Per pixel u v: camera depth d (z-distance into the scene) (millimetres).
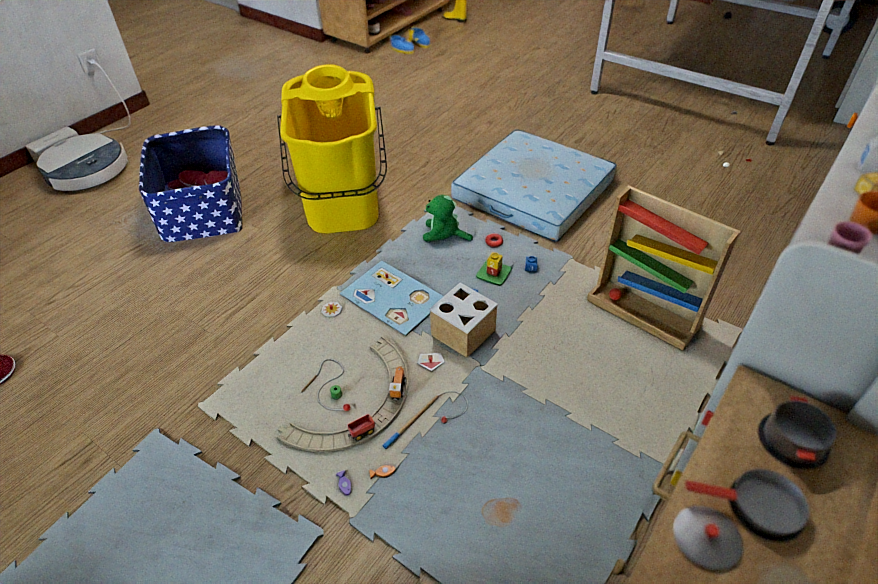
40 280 2278
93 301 2196
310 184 2239
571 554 1531
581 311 2089
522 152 2598
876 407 1130
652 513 1608
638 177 2623
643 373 1905
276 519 1613
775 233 2352
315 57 3487
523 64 3363
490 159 2579
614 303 2091
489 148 2806
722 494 1056
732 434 1172
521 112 3016
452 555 1537
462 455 1726
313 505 1647
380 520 1603
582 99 3087
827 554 1016
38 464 1755
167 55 3549
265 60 3476
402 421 1808
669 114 2966
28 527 1628
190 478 1700
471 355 1971
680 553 1022
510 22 3744
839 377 1177
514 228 2413
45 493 1693
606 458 1709
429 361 1950
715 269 1782
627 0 3924
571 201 2376
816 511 1066
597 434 1761
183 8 4020
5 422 1855
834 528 1045
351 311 2117
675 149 2760
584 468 1690
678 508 1075
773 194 2517
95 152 2725
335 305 2129
